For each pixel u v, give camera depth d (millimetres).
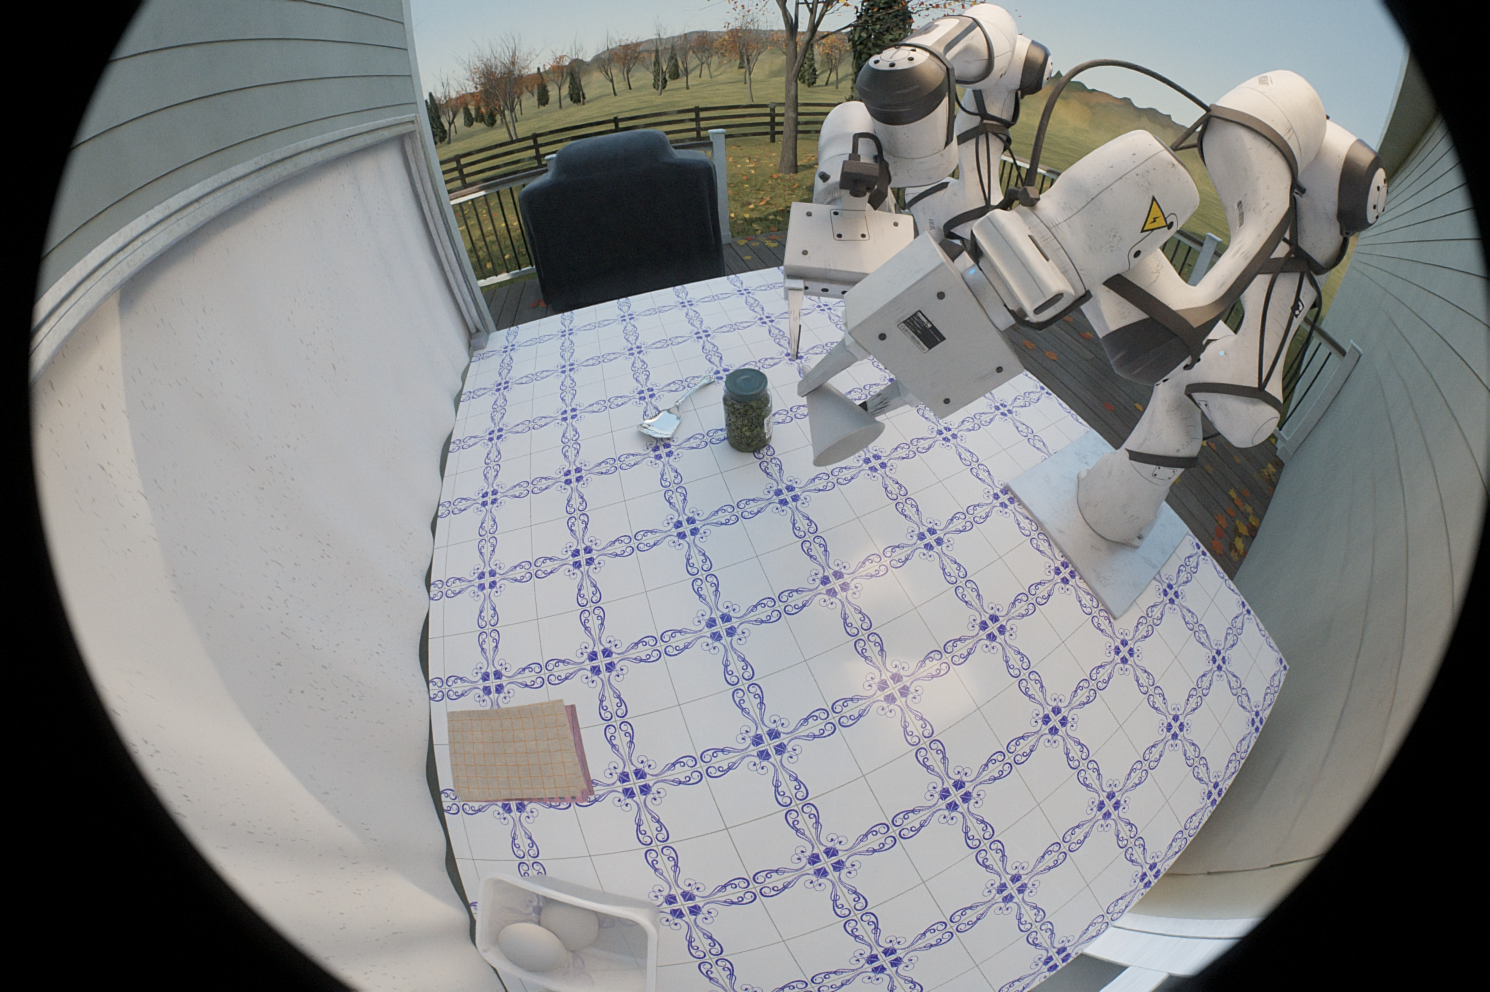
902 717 397
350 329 462
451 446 736
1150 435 452
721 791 336
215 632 105
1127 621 434
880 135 418
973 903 189
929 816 294
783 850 279
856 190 372
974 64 417
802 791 336
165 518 89
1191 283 2068
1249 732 204
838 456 393
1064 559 536
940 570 550
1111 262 218
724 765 362
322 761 148
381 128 493
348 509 380
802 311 1096
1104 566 504
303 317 347
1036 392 840
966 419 783
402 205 663
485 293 3163
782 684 441
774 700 425
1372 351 613
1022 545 566
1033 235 233
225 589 136
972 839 259
